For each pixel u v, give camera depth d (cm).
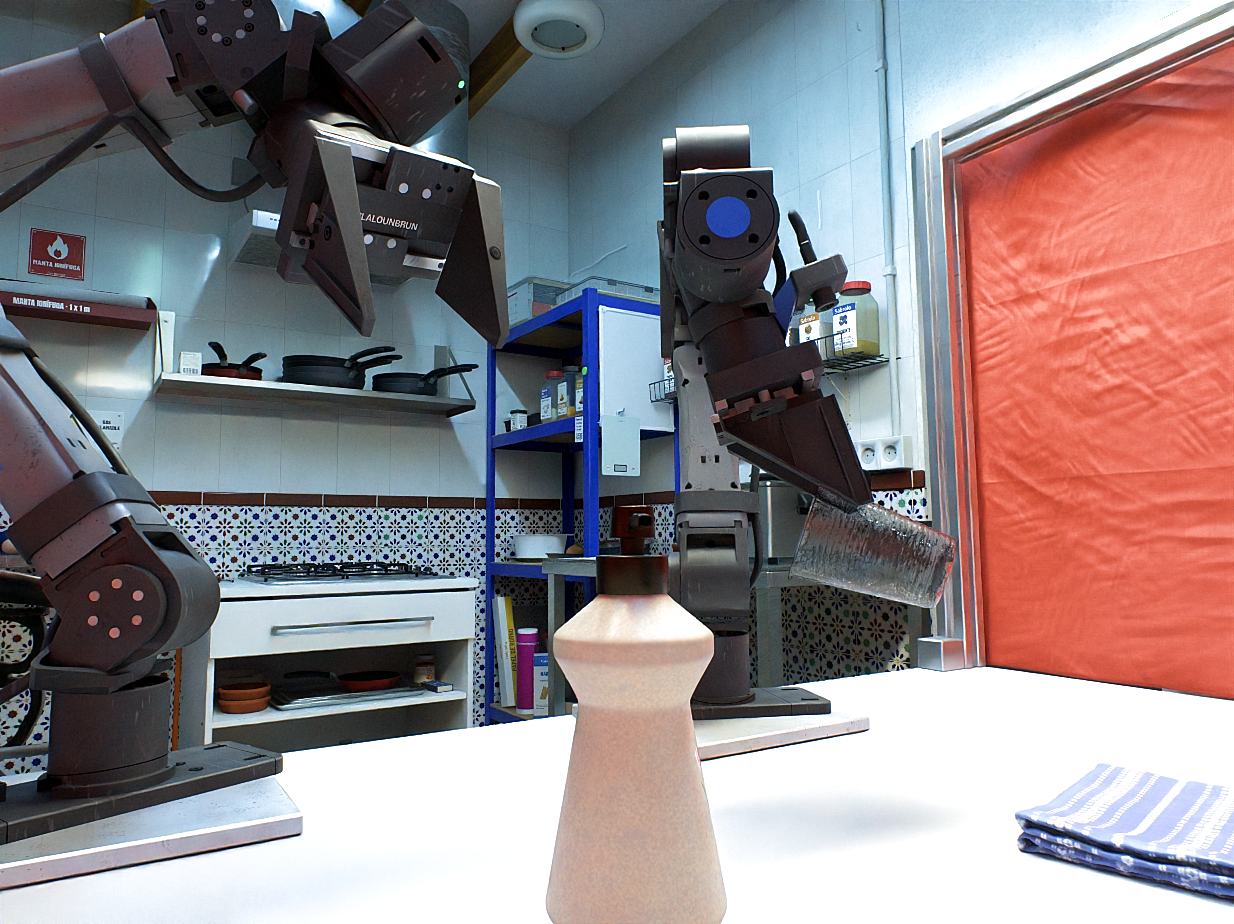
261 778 52.7
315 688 272.3
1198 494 85.0
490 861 42.0
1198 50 84.1
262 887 39.1
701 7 293.6
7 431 48.0
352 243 41.9
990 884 38.7
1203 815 44.6
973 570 103.1
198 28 50.0
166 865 41.8
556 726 71.9
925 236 108.3
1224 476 83.1
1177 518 86.6
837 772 57.2
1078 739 65.9
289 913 36.3
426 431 330.4
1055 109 94.8
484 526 340.3
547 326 324.3
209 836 43.5
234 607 231.2
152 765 48.4
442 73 52.5
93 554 47.5
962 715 75.0
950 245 106.2
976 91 206.7
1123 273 91.7
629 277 332.2
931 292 107.3
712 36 296.1
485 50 314.5
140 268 280.0
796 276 55.9
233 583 253.1
